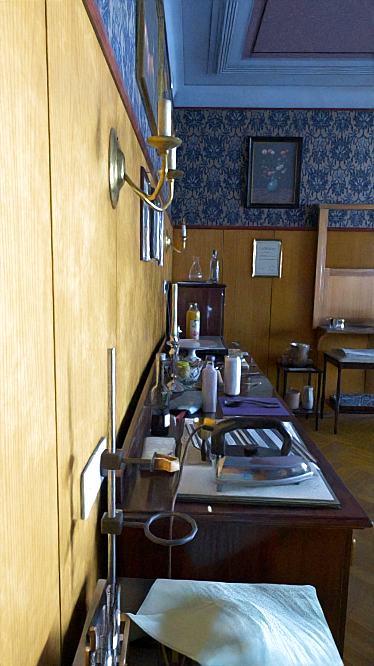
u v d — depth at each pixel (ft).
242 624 1.849
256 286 13.119
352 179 12.669
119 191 3.194
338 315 13.089
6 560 1.408
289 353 13.387
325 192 12.739
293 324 13.256
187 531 2.908
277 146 12.574
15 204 1.416
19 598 1.527
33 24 1.543
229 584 2.491
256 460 3.005
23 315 1.503
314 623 2.212
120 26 3.630
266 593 2.381
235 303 13.208
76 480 2.274
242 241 12.939
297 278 13.055
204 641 1.783
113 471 2.184
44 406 1.742
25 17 1.470
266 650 1.781
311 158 12.614
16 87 1.406
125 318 3.867
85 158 2.318
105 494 3.097
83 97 2.252
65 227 1.978
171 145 2.655
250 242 12.938
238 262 13.030
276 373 13.487
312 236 12.869
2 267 1.328
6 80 1.331
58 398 1.927
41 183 1.654
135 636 2.018
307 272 13.023
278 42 9.901
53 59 1.766
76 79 2.113
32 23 1.534
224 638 1.787
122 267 3.638
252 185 12.734
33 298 1.595
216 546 2.919
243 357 7.955
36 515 1.679
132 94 4.404
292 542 2.901
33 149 1.565
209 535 2.909
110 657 1.551
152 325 6.660
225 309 13.241
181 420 4.586
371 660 5.021
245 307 13.218
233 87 12.146
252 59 10.613
